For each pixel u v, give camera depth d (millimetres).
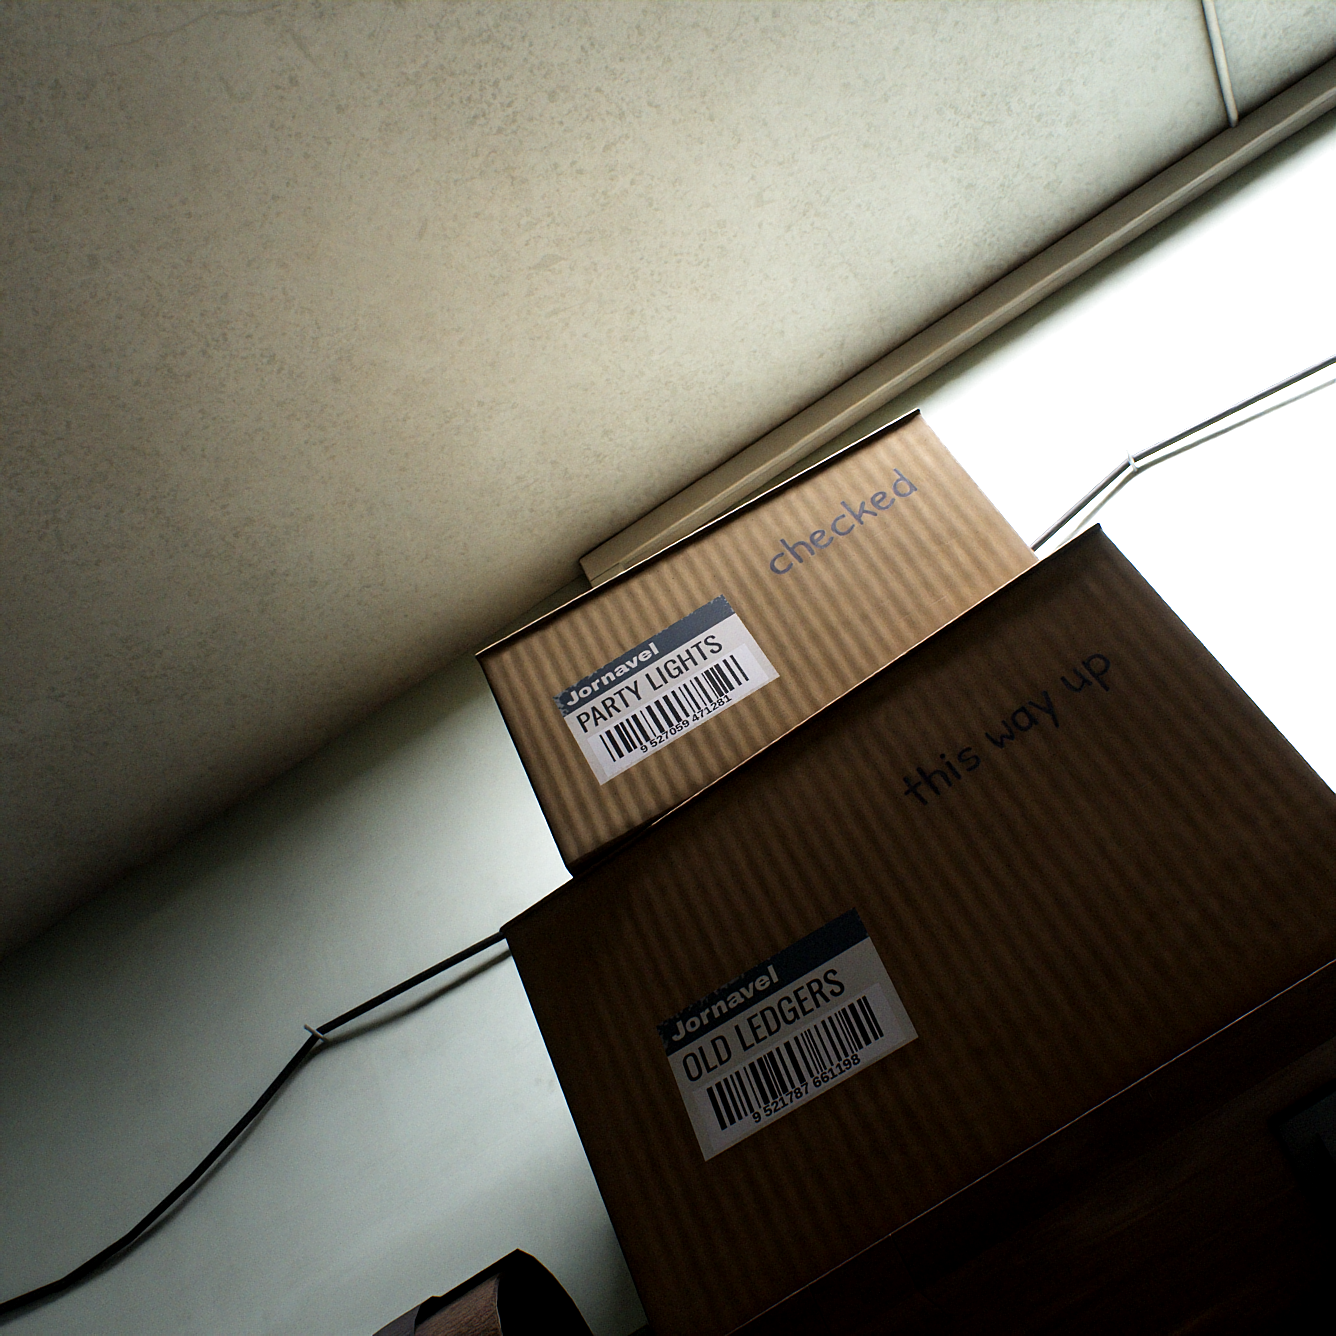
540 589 1175
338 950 1084
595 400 1087
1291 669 902
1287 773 593
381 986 1052
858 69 1001
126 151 878
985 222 1108
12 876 1171
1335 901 561
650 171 995
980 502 757
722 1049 636
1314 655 901
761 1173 604
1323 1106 555
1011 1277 562
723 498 1144
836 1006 624
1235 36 1083
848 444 1138
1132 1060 564
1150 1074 549
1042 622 675
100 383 957
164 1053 1100
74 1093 1114
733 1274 589
